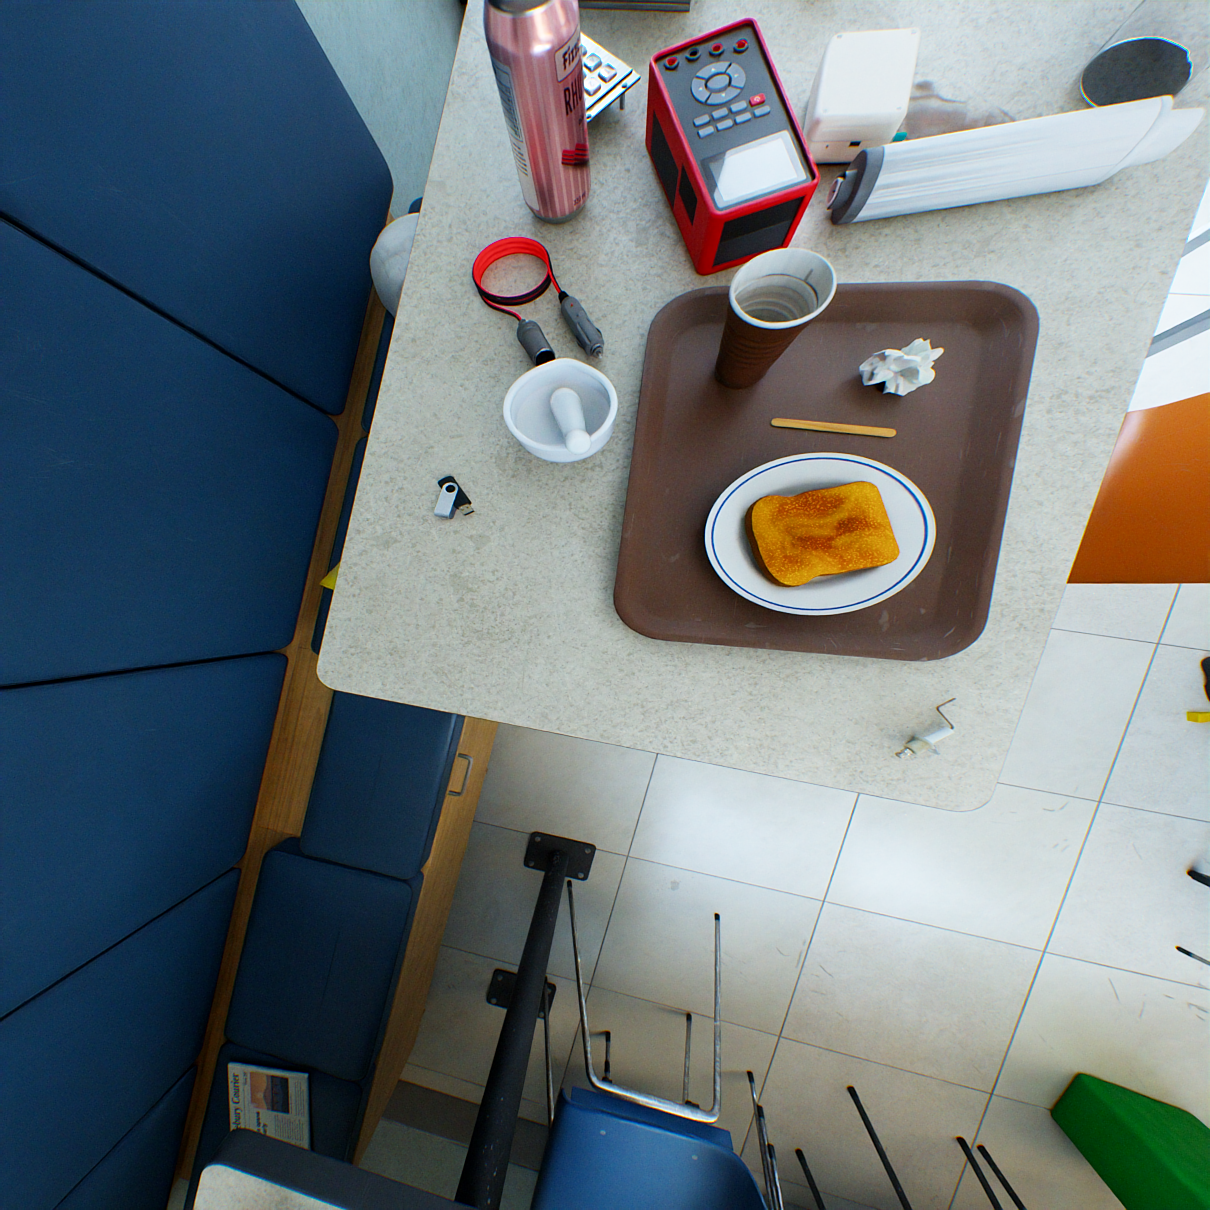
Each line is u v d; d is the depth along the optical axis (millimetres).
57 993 452
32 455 329
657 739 306
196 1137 779
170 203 367
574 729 314
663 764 1043
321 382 560
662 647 303
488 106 306
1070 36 258
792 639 277
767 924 1023
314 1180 368
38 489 338
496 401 313
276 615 592
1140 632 898
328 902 669
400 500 326
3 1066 421
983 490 260
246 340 458
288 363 509
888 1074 998
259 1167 371
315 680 714
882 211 262
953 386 270
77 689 398
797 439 283
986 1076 969
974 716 278
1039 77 261
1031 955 948
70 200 313
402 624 329
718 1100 654
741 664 296
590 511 307
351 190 527
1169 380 876
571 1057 1101
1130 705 906
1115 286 259
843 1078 1011
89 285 335
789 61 279
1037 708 929
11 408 313
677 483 294
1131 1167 819
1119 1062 932
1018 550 271
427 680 328
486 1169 472
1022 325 250
